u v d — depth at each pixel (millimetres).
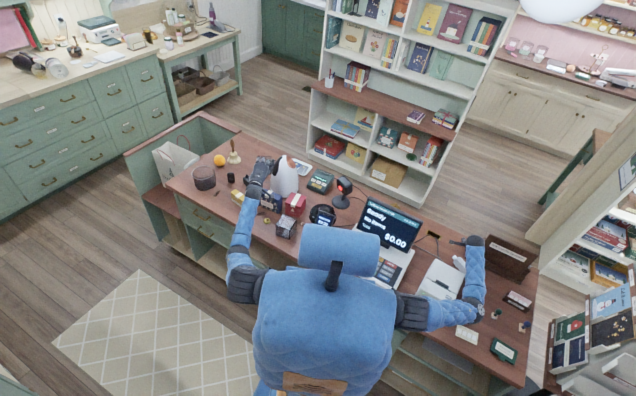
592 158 2478
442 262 1517
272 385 1073
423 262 1655
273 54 5281
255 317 2316
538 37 3854
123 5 3204
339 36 2870
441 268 1493
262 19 4925
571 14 776
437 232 1803
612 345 1257
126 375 1986
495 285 1605
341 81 3058
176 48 3280
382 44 2700
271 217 1752
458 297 1538
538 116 3942
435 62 2582
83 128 2763
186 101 3717
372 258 816
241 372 2063
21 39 2500
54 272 2389
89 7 2956
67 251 2515
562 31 3715
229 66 4788
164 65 3172
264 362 923
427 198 3347
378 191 3343
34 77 2453
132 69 2913
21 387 1646
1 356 1988
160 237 2530
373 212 1523
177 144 2101
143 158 2070
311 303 895
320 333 851
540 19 825
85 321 2175
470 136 4236
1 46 2420
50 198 2845
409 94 2877
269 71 4885
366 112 3163
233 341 2186
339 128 3134
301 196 1756
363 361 853
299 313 874
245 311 2339
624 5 3205
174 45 3322
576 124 3795
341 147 3439
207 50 3552
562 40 3761
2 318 2136
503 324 1467
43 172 2649
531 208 3408
